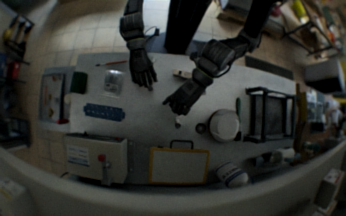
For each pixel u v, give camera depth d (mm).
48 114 540
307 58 1693
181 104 343
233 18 1465
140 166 512
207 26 1442
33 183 62
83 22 1280
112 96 502
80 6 1268
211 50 285
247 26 368
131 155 505
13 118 1022
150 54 522
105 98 501
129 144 504
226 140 462
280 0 203
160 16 1384
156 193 451
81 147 397
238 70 561
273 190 84
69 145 391
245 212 80
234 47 300
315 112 482
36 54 1190
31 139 1173
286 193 86
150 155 500
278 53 1567
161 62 526
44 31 1198
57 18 1225
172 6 608
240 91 560
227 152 550
